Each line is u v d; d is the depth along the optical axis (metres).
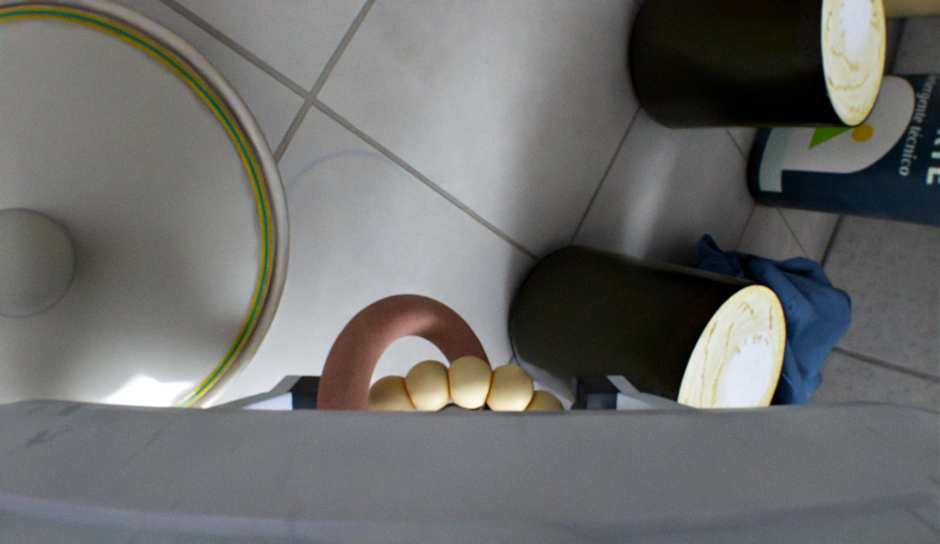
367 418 0.090
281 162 0.183
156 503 0.061
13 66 0.086
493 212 0.239
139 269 0.105
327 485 0.068
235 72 0.168
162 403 0.120
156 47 0.105
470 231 0.235
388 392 0.142
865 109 0.216
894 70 0.470
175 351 0.116
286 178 0.185
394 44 0.196
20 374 0.096
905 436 0.081
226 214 0.118
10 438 0.073
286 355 0.200
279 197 0.130
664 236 0.313
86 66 0.095
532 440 0.083
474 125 0.224
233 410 0.093
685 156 0.309
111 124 0.098
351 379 0.121
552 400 0.145
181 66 0.108
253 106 0.174
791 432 0.086
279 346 0.197
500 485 0.070
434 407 0.143
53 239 0.082
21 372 0.096
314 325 0.203
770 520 0.063
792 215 0.402
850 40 0.196
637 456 0.078
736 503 0.065
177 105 0.107
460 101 0.217
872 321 0.402
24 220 0.078
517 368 0.146
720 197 0.338
